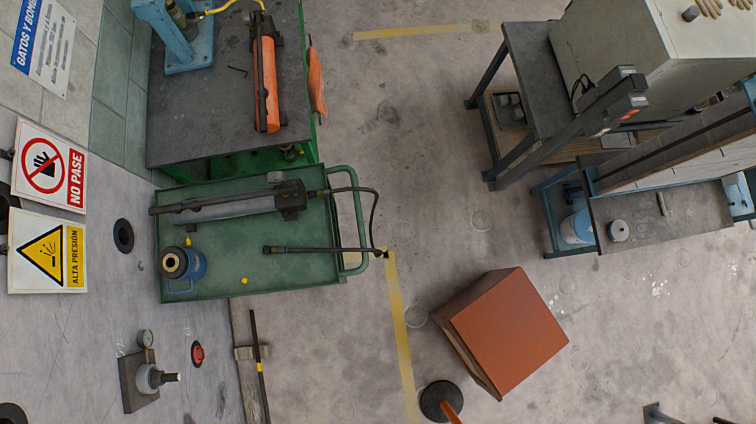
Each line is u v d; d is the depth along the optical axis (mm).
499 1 2519
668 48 949
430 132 2304
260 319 2080
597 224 1578
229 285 1273
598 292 2130
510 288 1691
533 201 2232
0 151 679
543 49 1564
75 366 821
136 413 1030
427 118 2322
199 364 1567
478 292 1811
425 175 2251
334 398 2003
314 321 2084
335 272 1288
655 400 2001
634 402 2000
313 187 1342
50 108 849
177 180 1647
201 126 1383
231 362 1963
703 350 2060
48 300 774
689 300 2123
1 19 688
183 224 1253
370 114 2321
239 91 1412
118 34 1203
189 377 1442
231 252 1294
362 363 2043
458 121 2322
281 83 1420
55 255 796
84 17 1003
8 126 707
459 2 2507
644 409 1985
